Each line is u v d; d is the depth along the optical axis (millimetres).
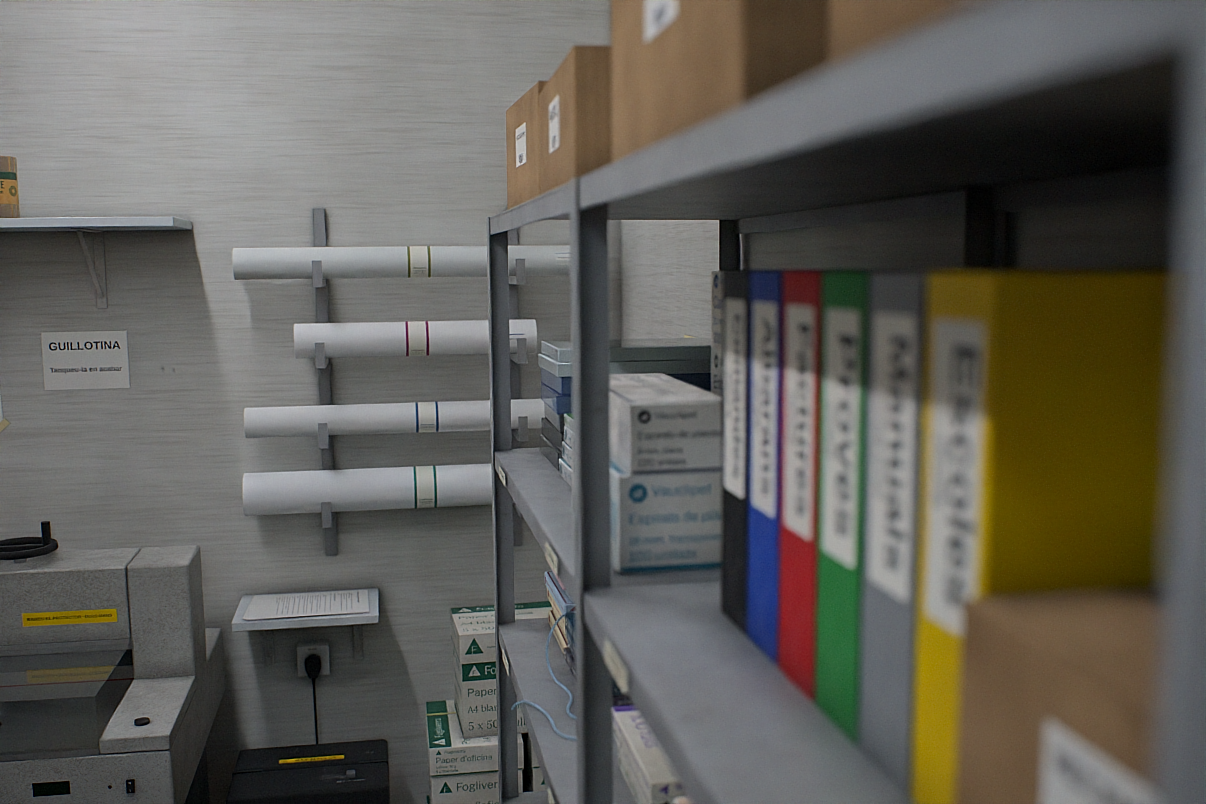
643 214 1823
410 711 3188
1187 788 273
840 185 1173
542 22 3030
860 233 1579
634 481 1203
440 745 2831
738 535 1019
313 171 2965
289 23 2909
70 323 2896
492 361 1996
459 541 3156
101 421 2939
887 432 710
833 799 695
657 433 1201
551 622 2029
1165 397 606
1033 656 529
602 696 1181
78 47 2820
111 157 2867
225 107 2905
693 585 1168
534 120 1672
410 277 2937
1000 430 589
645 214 1823
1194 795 271
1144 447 607
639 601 1114
